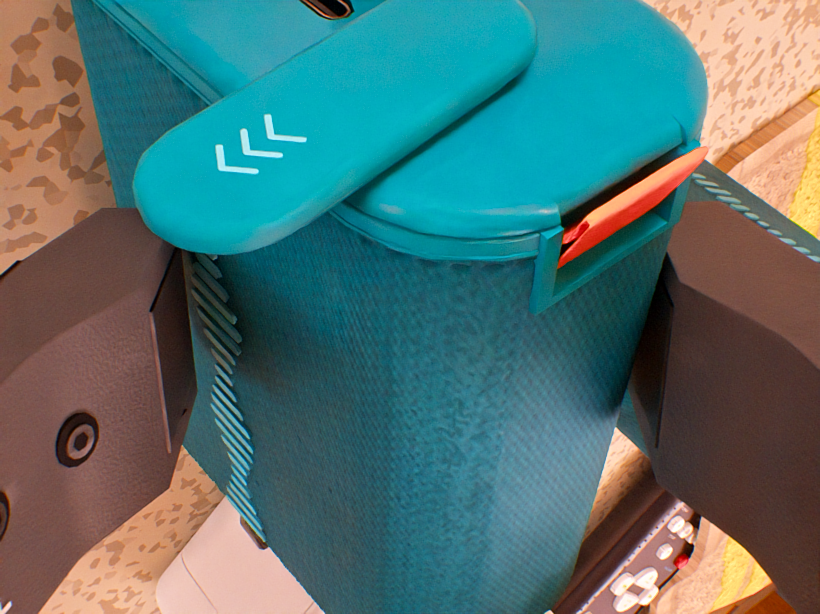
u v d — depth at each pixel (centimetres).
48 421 10.9
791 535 10.9
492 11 10.5
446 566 13.5
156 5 11.1
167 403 12.6
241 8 11.1
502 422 11.5
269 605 21.5
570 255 9.9
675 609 47.3
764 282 11.5
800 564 10.8
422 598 14.2
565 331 10.9
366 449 12.2
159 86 11.8
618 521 37.5
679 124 10.2
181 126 9.3
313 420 13.0
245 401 14.6
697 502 12.3
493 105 10.2
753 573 51.4
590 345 11.5
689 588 46.7
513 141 9.9
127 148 13.5
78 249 12.4
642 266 11.1
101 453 11.7
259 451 15.2
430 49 10.1
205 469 17.9
